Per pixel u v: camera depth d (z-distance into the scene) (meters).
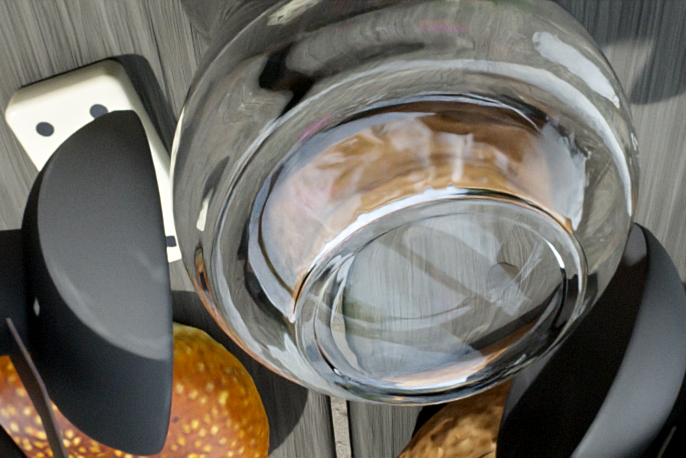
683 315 0.098
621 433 0.093
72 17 0.155
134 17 0.157
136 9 0.156
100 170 0.084
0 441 0.072
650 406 0.093
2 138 0.169
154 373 0.081
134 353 0.080
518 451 0.120
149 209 0.081
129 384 0.082
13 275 0.087
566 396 0.124
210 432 0.196
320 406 0.240
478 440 0.205
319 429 0.246
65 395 0.086
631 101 0.186
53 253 0.083
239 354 0.220
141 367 0.081
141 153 0.085
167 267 0.080
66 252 0.082
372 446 0.255
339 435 1.514
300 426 0.244
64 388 0.085
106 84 0.156
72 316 0.081
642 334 0.092
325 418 0.244
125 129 0.088
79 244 0.081
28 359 0.085
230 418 0.200
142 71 0.164
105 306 0.080
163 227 0.081
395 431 0.252
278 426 0.242
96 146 0.087
